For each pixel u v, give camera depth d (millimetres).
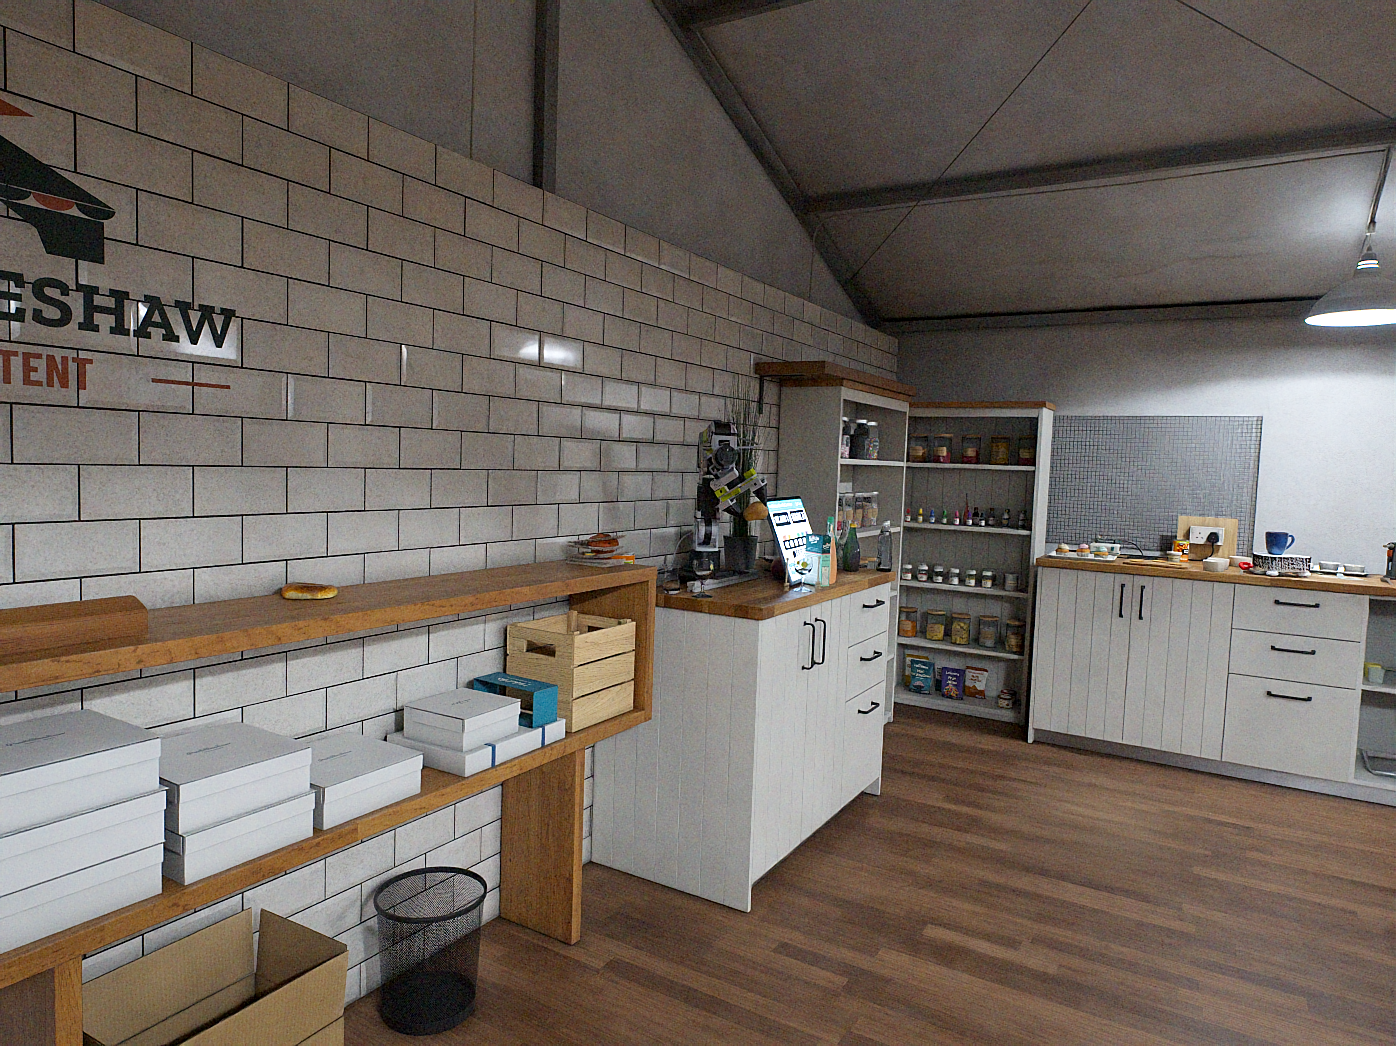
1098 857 3092
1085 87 3259
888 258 4660
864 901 2721
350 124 1969
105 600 1427
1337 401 4215
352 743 1952
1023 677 4652
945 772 3904
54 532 1525
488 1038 2023
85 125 1524
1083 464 4809
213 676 1783
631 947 2420
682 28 3307
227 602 1763
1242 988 2327
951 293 4867
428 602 1861
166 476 1679
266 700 1890
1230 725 3918
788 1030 2089
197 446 1725
